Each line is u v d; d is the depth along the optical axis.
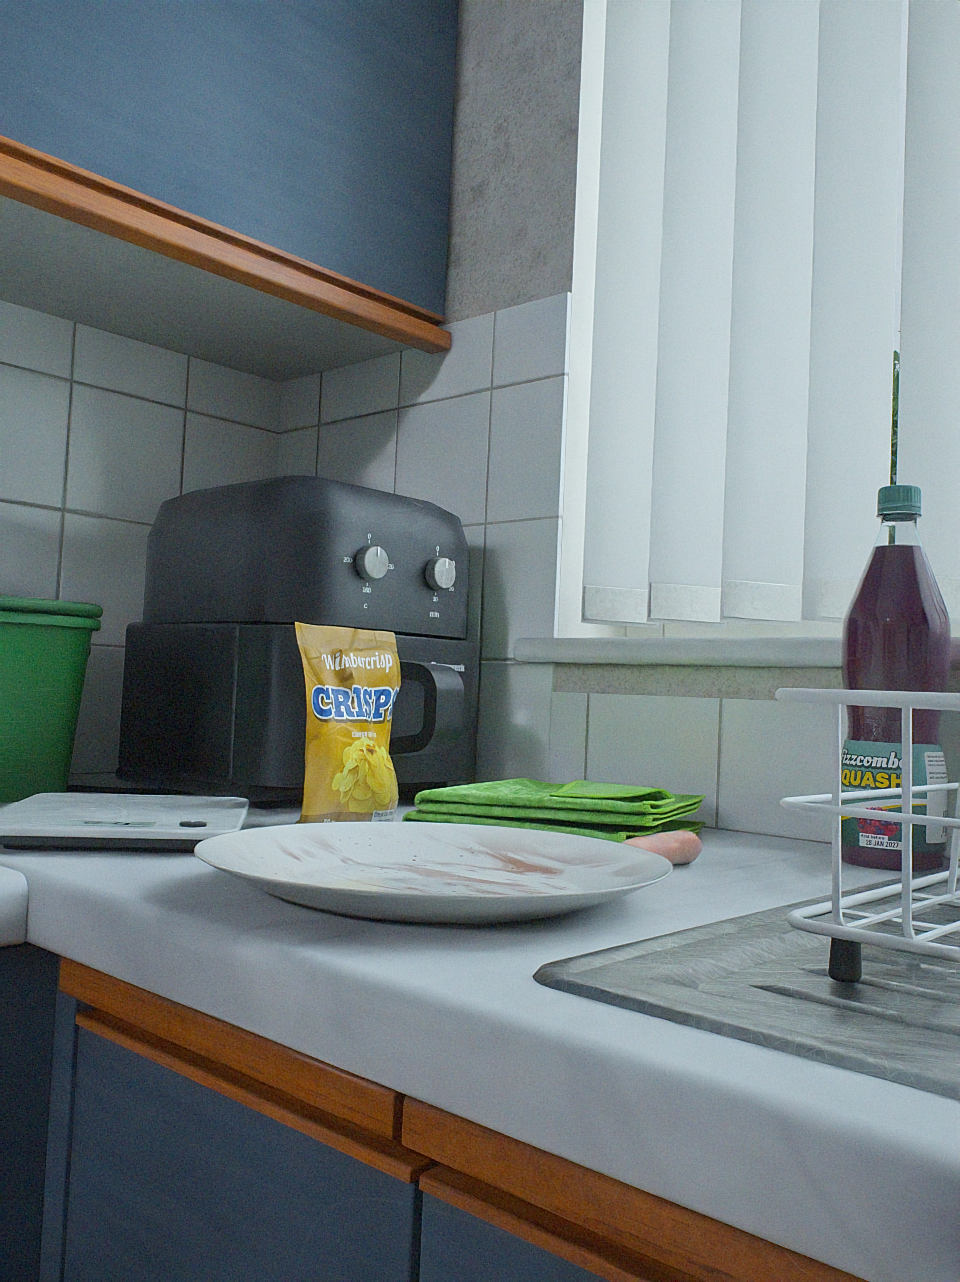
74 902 0.590
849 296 0.981
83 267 1.100
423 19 1.250
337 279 1.156
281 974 0.467
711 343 1.095
